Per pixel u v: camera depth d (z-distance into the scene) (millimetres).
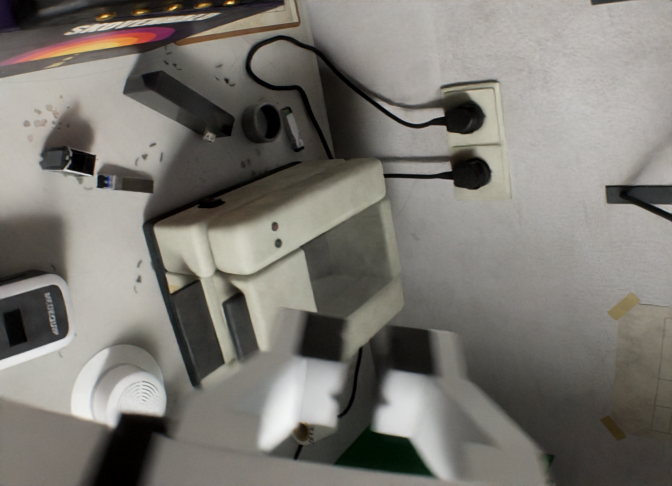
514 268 712
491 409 92
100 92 487
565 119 604
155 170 544
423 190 752
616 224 611
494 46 622
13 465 57
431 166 731
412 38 679
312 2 745
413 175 716
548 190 647
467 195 702
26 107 427
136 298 530
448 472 97
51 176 451
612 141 581
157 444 66
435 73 679
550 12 570
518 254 701
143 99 511
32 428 63
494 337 768
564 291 680
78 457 61
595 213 622
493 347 775
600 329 667
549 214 657
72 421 66
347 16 722
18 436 61
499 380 789
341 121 791
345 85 764
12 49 293
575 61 574
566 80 588
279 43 687
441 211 747
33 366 439
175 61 556
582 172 614
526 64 608
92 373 485
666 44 510
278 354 98
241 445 77
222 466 64
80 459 60
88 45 370
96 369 489
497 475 78
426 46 673
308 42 734
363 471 68
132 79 501
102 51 426
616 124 572
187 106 524
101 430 66
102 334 498
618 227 610
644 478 696
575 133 603
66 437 63
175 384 572
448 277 779
